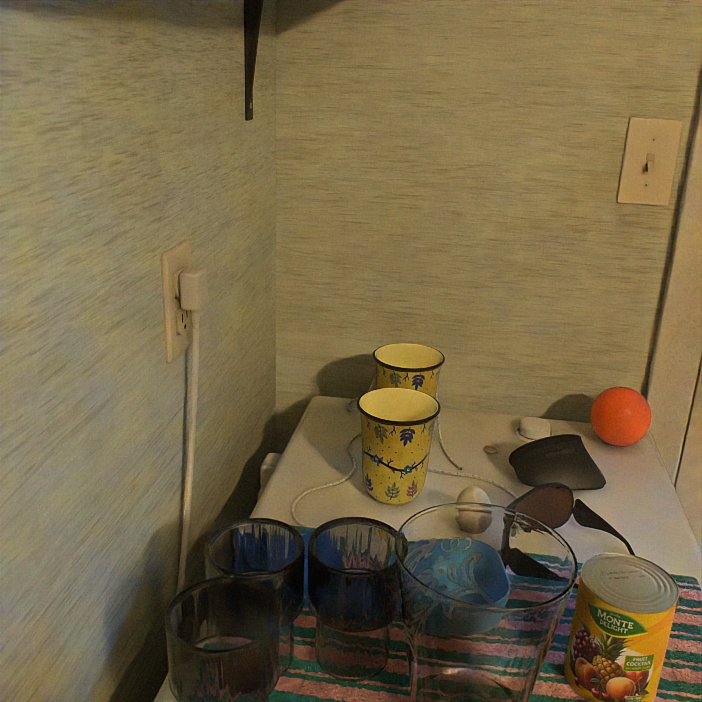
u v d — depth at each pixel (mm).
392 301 1181
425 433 871
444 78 1058
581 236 1102
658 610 595
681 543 861
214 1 826
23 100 502
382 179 1119
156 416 774
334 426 1098
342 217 1148
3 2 471
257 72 1004
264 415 1207
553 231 1106
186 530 853
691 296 1088
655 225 1080
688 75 1008
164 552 831
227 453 1029
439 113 1075
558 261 1119
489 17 1023
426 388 1014
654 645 607
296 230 1167
